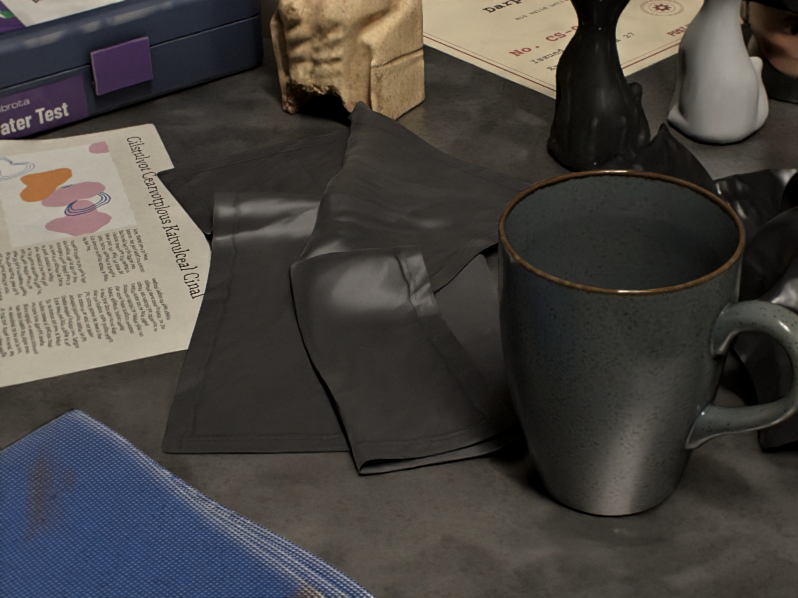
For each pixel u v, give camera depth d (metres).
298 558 0.534
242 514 0.560
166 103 0.851
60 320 0.669
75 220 0.743
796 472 0.572
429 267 0.692
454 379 0.620
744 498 0.560
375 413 0.598
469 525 0.552
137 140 0.812
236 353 0.644
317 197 0.724
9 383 0.631
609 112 0.751
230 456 0.588
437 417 0.600
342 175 0.730
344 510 0.560
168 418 0.607
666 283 0.564
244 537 0.538
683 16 0.933
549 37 0.912
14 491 0.564
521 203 0.540
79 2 0.828
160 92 0.852
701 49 0.777
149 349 0.649
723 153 0.785
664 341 0.497
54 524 0.547
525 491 0.567
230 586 0.517
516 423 0.587
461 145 0.800
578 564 0.533
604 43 0.745
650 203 0.553
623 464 0.530
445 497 0.565
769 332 0.493
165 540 0.537
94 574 0.526
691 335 0.500
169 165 0.788
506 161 0.784
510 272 0.511
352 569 0.534
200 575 0.522
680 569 0.530
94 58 0.811
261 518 0.558
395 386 0.618
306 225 0.720
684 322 0.495
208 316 0.668
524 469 0.577
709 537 0.543
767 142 0.794
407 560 0.537
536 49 0.898
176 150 0.803
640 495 0.545
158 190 0.766
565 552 0.539
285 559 0.531
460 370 0.625
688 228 0.547
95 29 0.811
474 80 0.866
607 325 0.493
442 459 0.580
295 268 0.674
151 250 0.717
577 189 0.553
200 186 0.767
